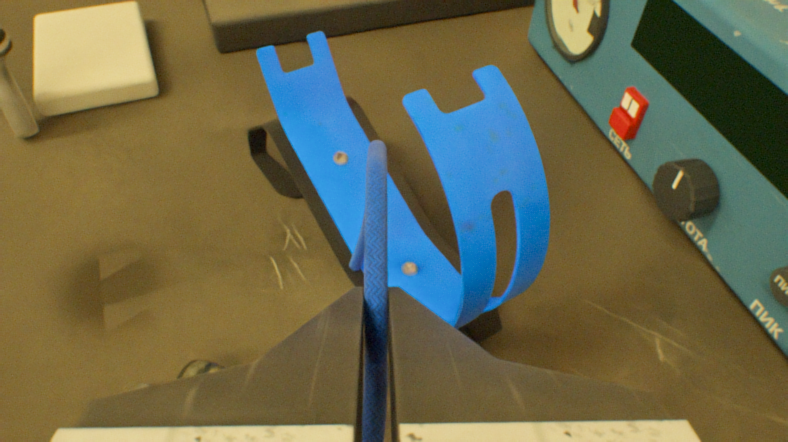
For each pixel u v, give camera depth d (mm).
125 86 363
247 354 260
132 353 258
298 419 82
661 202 290
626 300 286
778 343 261
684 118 290
